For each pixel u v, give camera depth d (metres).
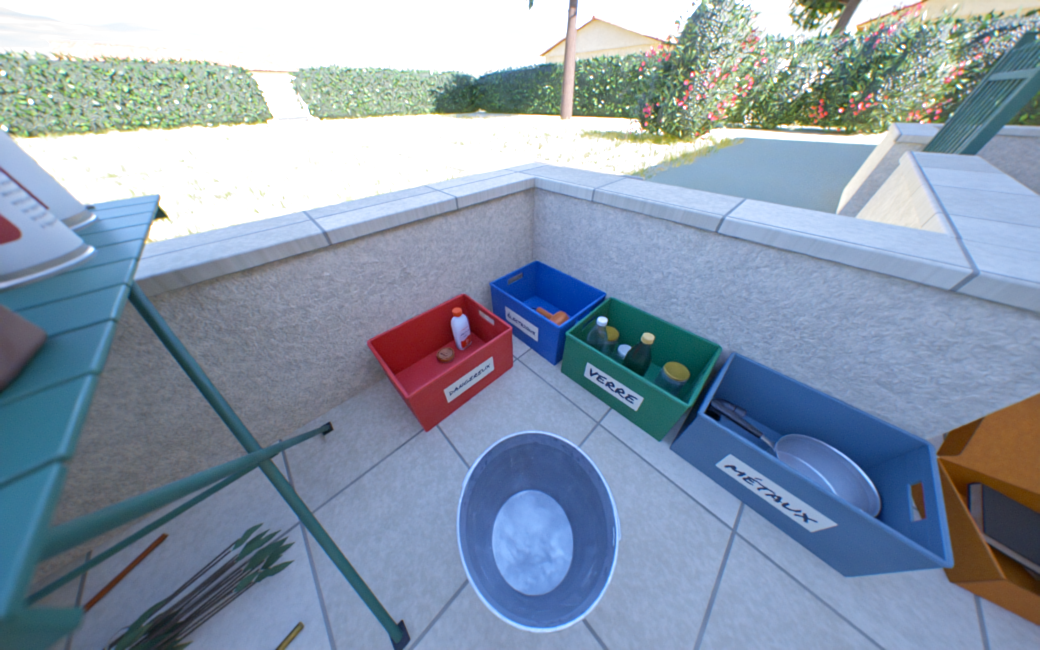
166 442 0.643
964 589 0.571
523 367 1.055
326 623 0.547
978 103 1.487
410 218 0.785
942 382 0.552
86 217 0.334
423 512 0.691
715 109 4.935
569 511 0.657
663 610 0.554
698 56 4.479
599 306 0.996
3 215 0.215
